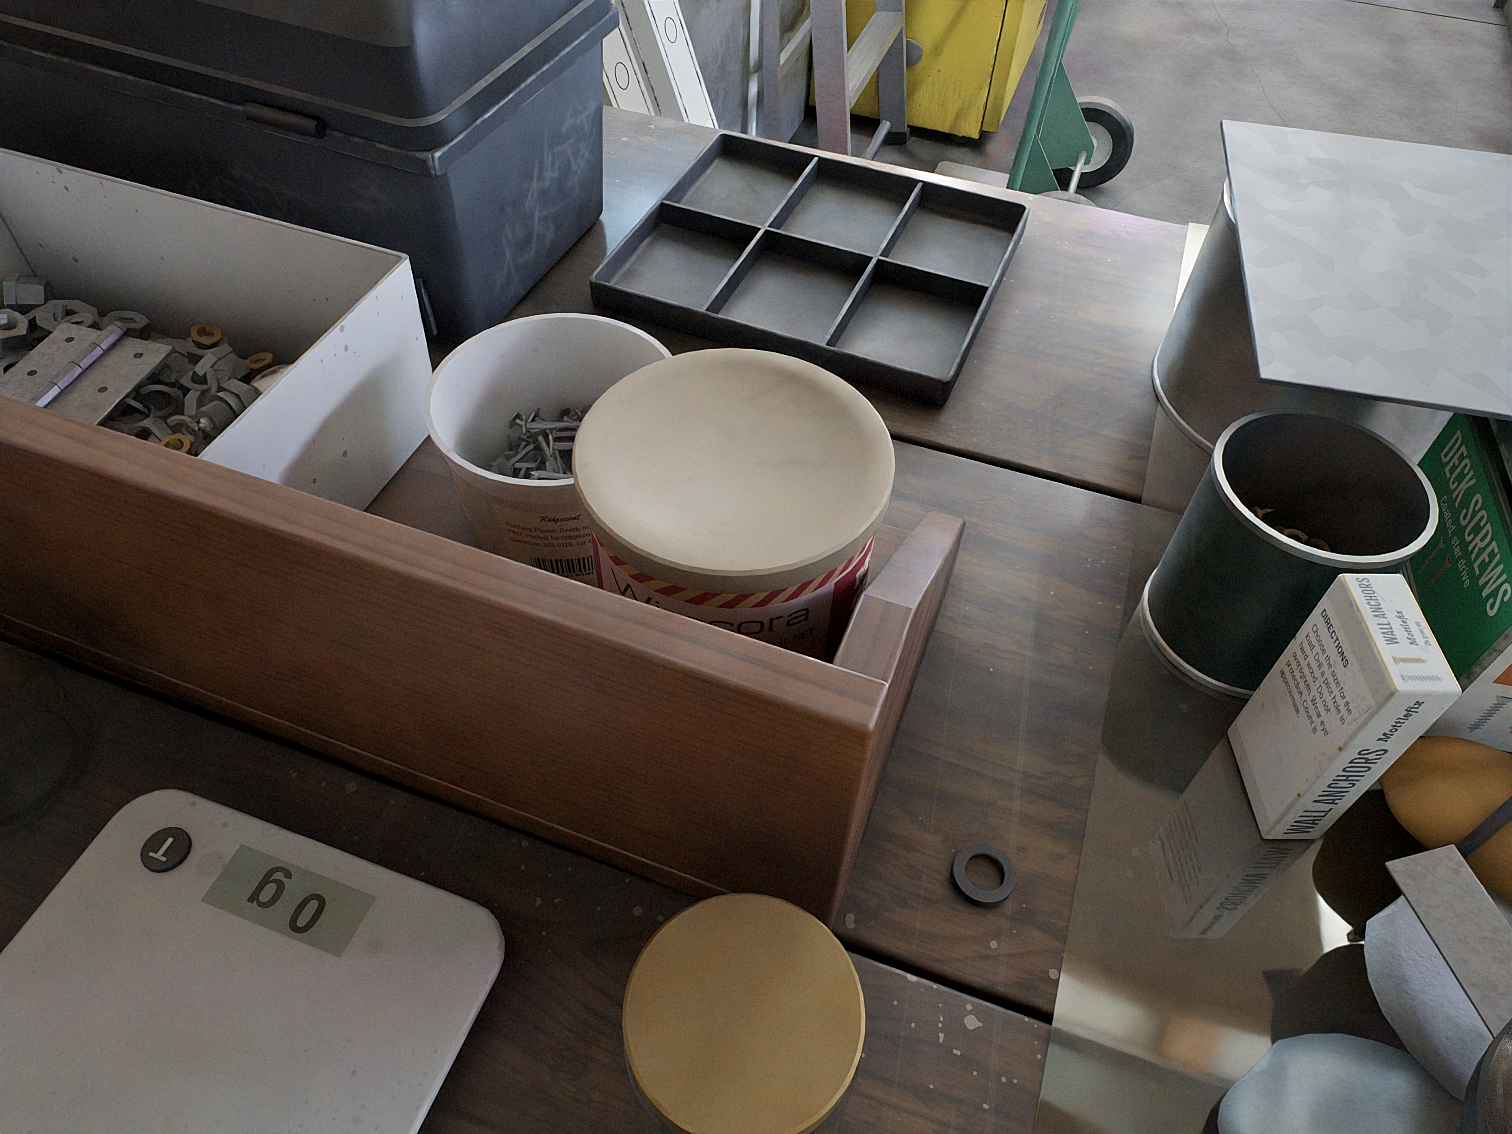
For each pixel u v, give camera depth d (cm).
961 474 57.3
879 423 36.3
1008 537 54.4
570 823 40.9
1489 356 45.7
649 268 68.2
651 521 33.4
